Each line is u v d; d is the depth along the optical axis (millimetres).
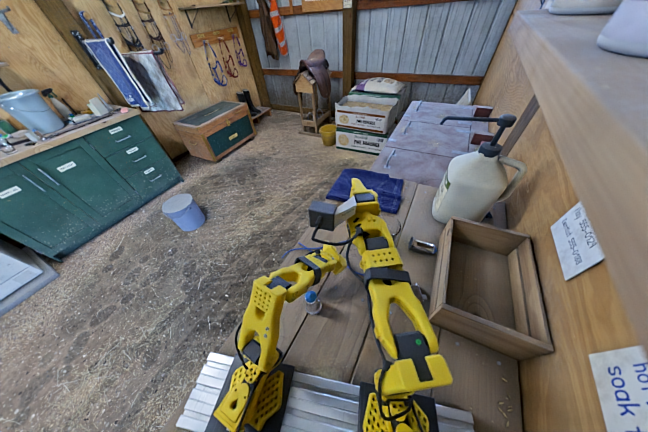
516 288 501
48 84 1847
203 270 1702
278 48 3347
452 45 2405
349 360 456
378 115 2321
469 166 567
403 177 1078
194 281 1639
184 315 1461
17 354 1365
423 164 1143
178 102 2187
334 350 471
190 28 2656
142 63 1937
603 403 267
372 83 2595
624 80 127
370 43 2756
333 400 383
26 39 1691
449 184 606
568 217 430
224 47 3104
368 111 2352
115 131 1901
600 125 106
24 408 1168
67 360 1320
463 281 547
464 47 2370
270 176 2558
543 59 208
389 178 869
